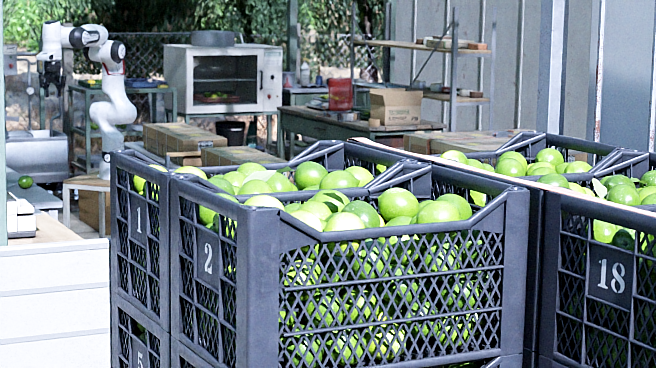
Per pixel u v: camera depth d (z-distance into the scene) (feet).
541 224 6.978
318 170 8.475
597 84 9.334
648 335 6.236
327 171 8.553
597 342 6.606
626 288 6.358
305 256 6.348
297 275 6.338
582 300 6.795
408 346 7.098
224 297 6.559
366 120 30.125
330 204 7.402
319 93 38.364
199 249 6.836
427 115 39.492
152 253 7.613
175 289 7.185
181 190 6.995
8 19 45.502
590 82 9.975
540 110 9.899
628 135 9.597
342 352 6.532
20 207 16.152
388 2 34.530
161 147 26.816
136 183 8.086
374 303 6.670
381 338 6.698
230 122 38.707
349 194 7.700
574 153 24.723
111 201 8.240
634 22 9.457
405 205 7.396
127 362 8.139
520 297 6.991
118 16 44.285
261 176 7.950
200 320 6.911
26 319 8.197
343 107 32.585
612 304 6.447
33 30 44.839
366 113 30.196
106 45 19.715
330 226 6.508
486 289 7.048
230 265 6.456
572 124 32.877
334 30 53.549
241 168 8.505
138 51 44.723
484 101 29.960
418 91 29.205
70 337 8.358
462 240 6.777
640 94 9.444
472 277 7.073
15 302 8.146
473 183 7.381
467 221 6.745
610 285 6.472
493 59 29.883
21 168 34.478
